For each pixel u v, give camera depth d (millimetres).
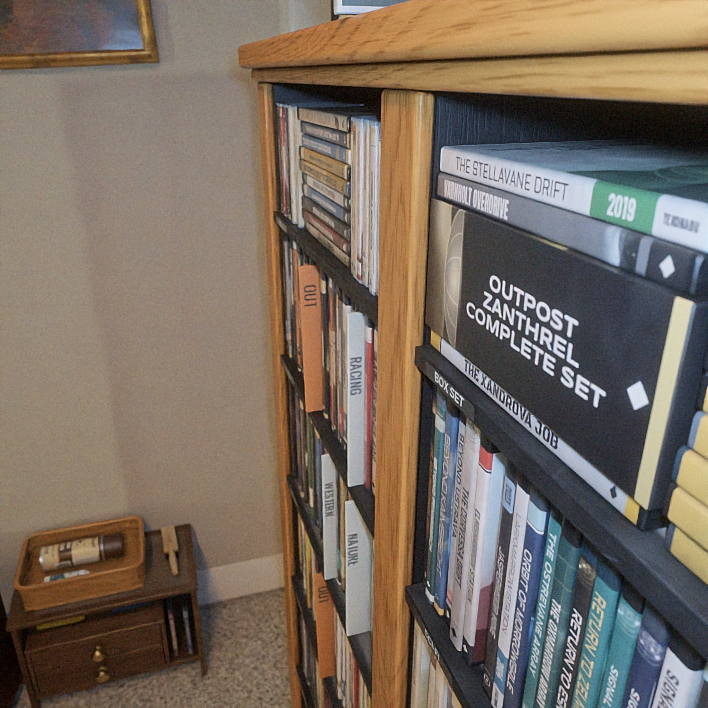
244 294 1738
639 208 218
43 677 1662
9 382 1640
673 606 211
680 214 202
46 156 1473
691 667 220
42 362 1646
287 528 988
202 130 1551
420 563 475
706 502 203
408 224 376
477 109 357
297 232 688
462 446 382
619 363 230
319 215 622
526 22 212
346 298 567
